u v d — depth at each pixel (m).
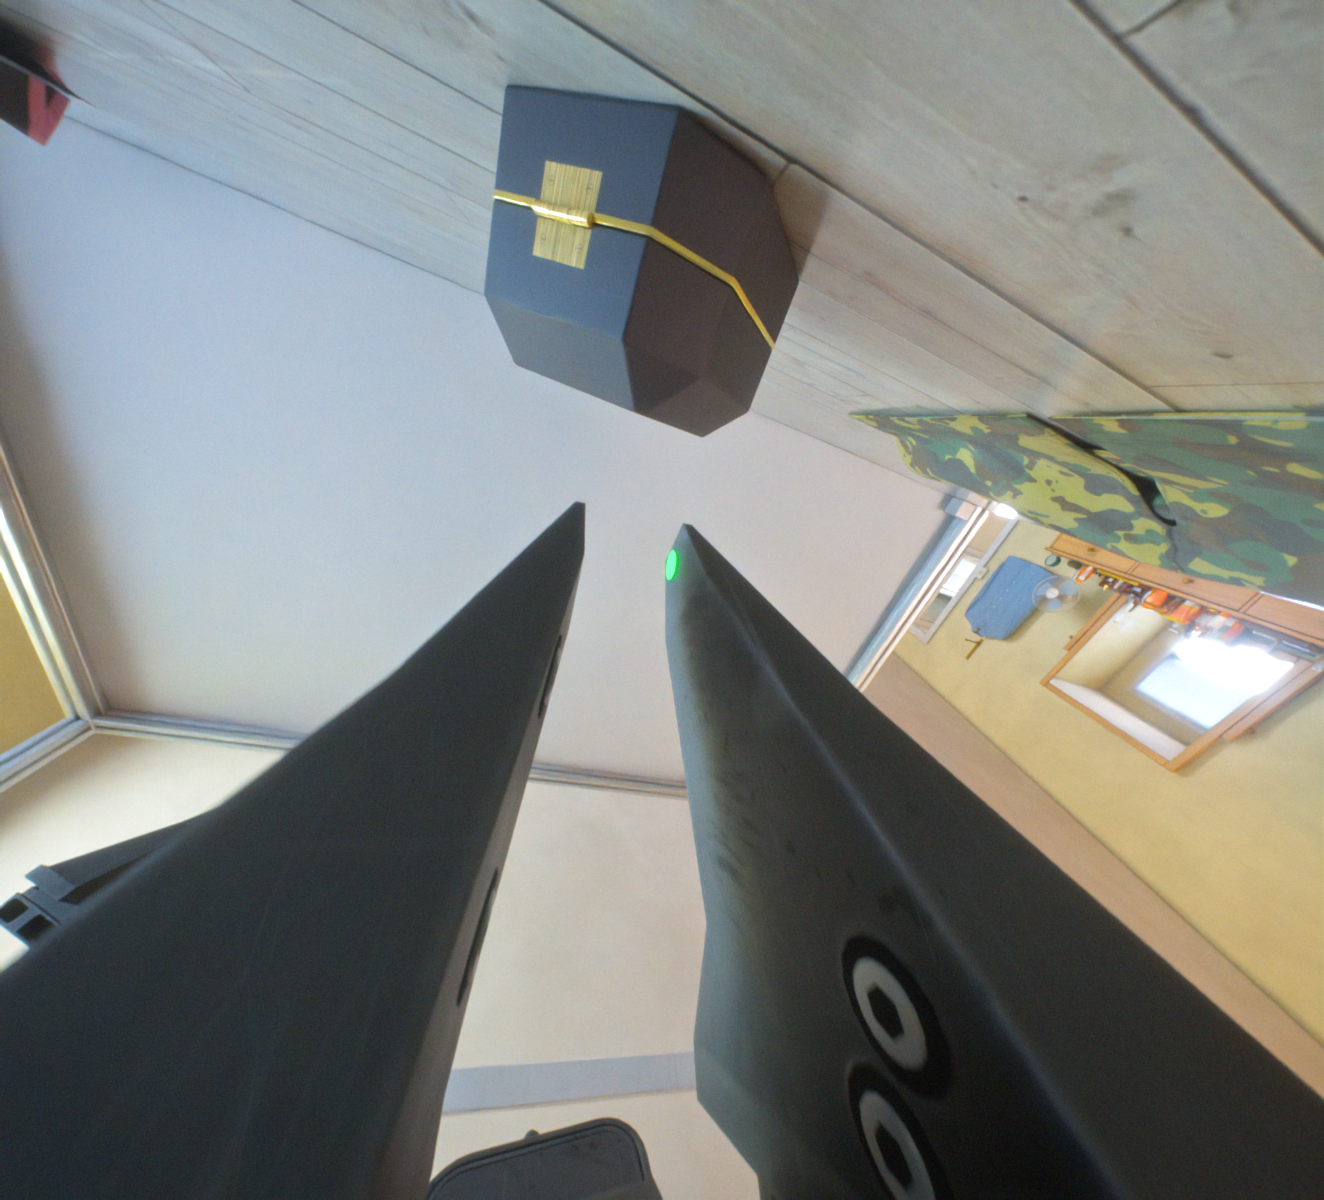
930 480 0.551
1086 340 0.097
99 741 1.256
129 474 0.505
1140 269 0.071
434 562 0.610
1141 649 2.723
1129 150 0.053
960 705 3.879
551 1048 1.018
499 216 0.095
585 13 0.064
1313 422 0.091
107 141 0.375
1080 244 0.070
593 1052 1.037
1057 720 3.127
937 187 0.070
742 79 0.064
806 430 0.539
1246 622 2.075
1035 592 3.385
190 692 0.664
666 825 1.690
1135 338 0.089
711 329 0.094
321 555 0.583
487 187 0.148
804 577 0.708
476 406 0.517
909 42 0.050
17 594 0.529
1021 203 0.067
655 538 0.637
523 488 0.574
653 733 0.850
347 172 0.198
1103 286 0.078
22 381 0.449
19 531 0.500
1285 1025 1.901
